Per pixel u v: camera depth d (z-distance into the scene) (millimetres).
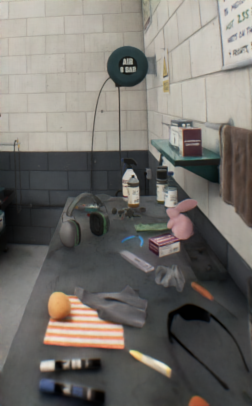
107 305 787
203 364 576
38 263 2575
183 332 688
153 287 878
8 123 3095
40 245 2937
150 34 2615
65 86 3074
